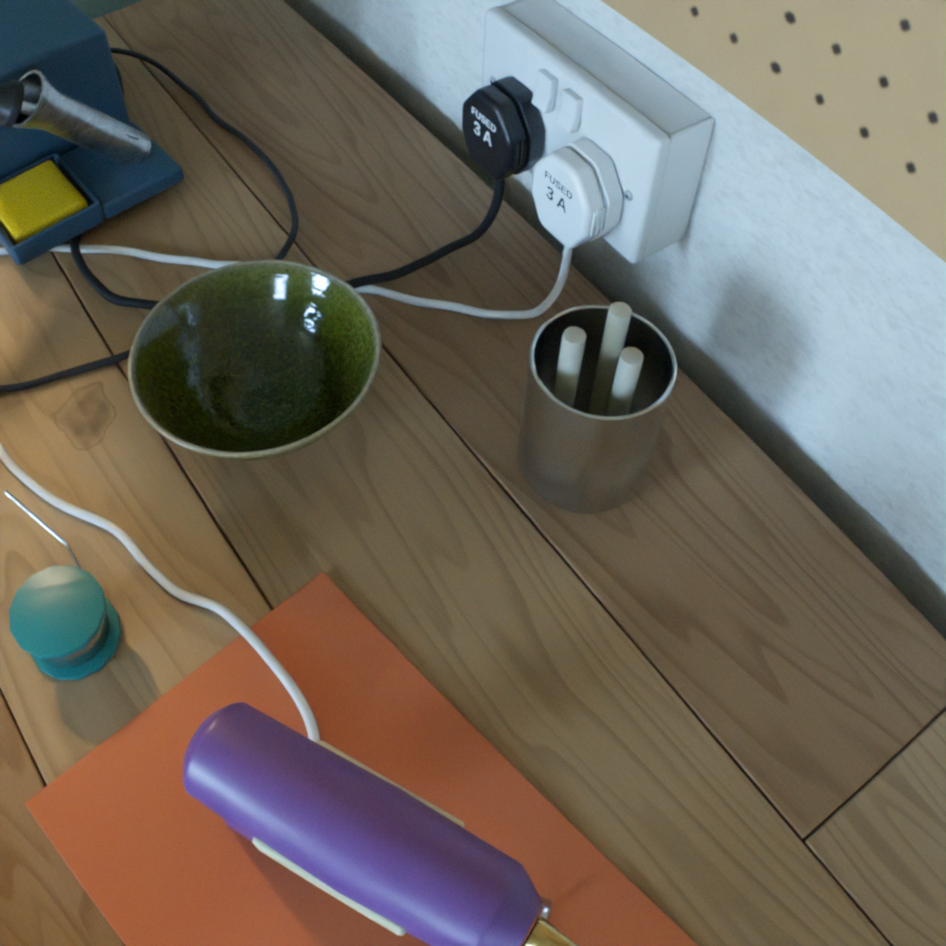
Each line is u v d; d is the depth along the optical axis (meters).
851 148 0.388
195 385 0.519
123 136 0.604
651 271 0.592
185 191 0.638
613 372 0.517
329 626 0.470
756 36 0.399
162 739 0.434
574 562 0.498
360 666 0.460
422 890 0.297
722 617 0.485
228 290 0.526
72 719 0.438
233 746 0.318
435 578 0.490
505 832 0.420
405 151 0.669
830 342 0.491
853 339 0.476
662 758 0.444
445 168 0.660
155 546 0.491
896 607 0.491
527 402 0.477
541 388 0.451
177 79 0.695
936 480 0.473
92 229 0.616
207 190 0.640
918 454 0.475
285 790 0.311
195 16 0.760
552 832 0.421
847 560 0.506
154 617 0.470
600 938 0.396
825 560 0.505
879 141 0.374
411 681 0.457
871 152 0.380
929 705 0.462
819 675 0.469
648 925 0.400
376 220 0.629
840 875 0.415
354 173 0.654
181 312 0.514
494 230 0.628
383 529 0.504
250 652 0.461
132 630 0.465
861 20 0.350
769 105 0.414
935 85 0.338
